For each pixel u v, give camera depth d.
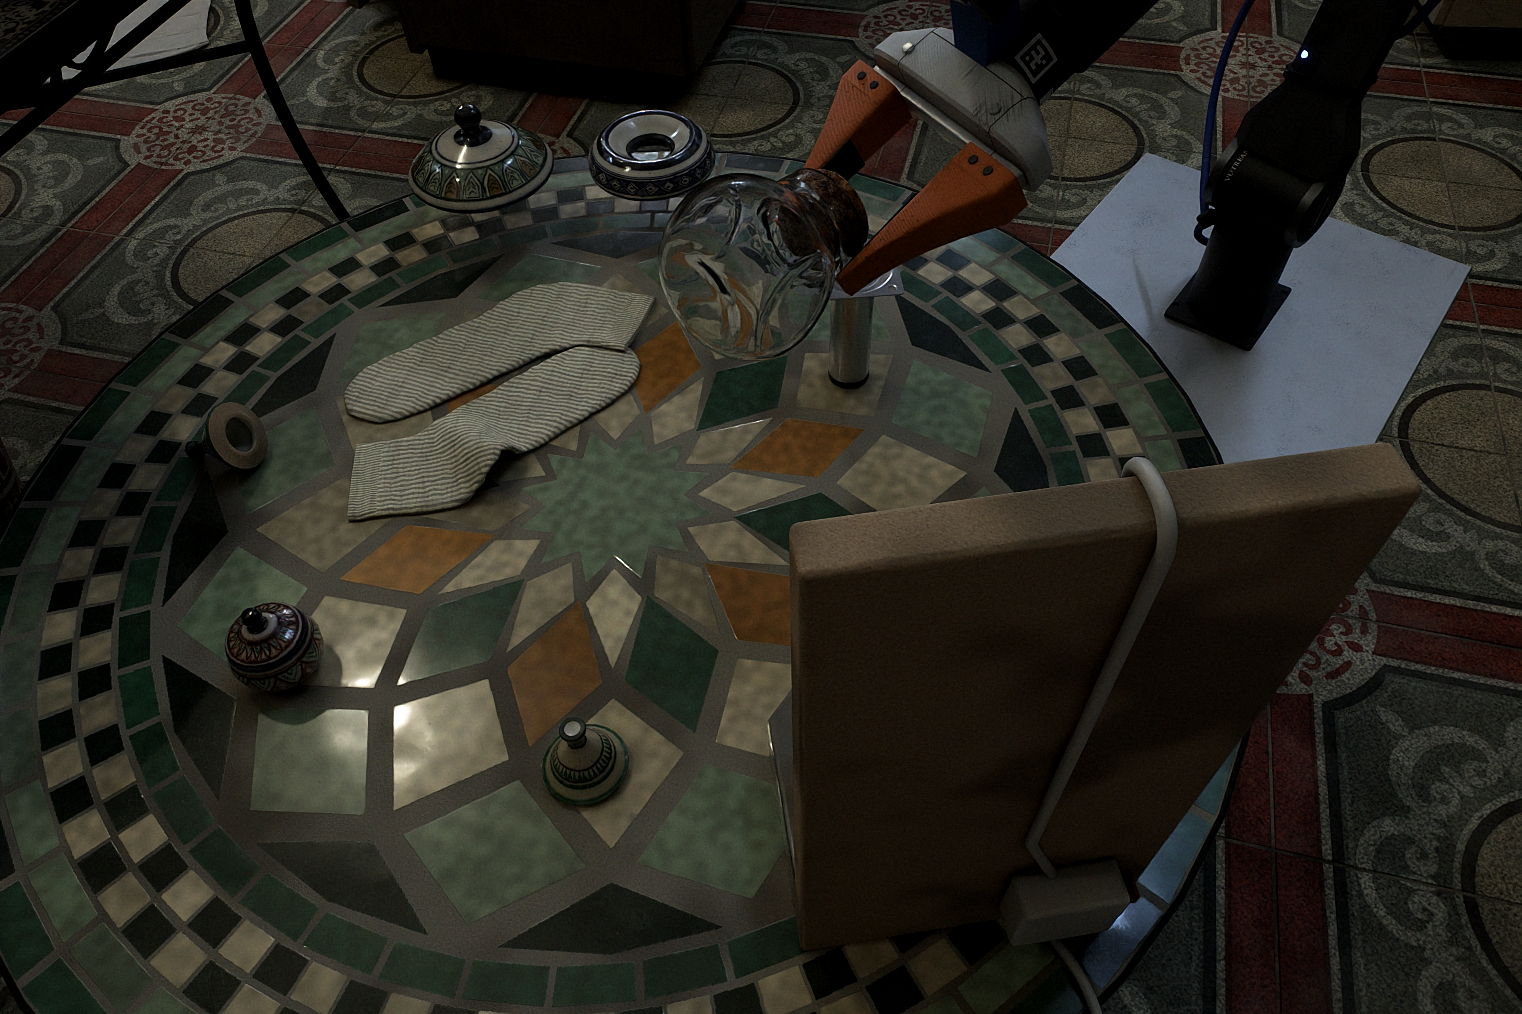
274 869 0.569
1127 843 0.476
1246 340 0.893
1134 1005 1.043
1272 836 1.144
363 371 0.798
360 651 0.652
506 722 0.619
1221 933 1.082
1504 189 1.833
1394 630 1.297
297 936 0.546
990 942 0.535
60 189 1.950
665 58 1.962
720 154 0.970
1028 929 0.482
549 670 0.640
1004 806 0.417
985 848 0.453
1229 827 1.150
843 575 0.273
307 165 1.576
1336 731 1.216
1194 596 0.308
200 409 0.785
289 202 1.906
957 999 0.519
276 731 0.619
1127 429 0.748
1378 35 0.722
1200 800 0.578
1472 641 1.286
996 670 0.326
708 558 0.688
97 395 0.796
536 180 0.850
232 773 0.604
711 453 0.744
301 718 0.624
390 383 0.789
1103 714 0.363
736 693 0.627
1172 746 0.395
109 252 1.831
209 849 0.576
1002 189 0.463
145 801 0.595
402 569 0.689
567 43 1.992
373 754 0.609
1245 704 0.375
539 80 2.096
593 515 0.713
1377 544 0.301
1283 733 1.217
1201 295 0.896
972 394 0.773
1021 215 1.825
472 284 0.865
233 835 0.581
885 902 0.490
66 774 0.606
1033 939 0.497
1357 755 1.198
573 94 2.100
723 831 0.575
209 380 0.804
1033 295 0.838
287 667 0.613
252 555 0.700
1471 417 1.509
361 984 0.531
